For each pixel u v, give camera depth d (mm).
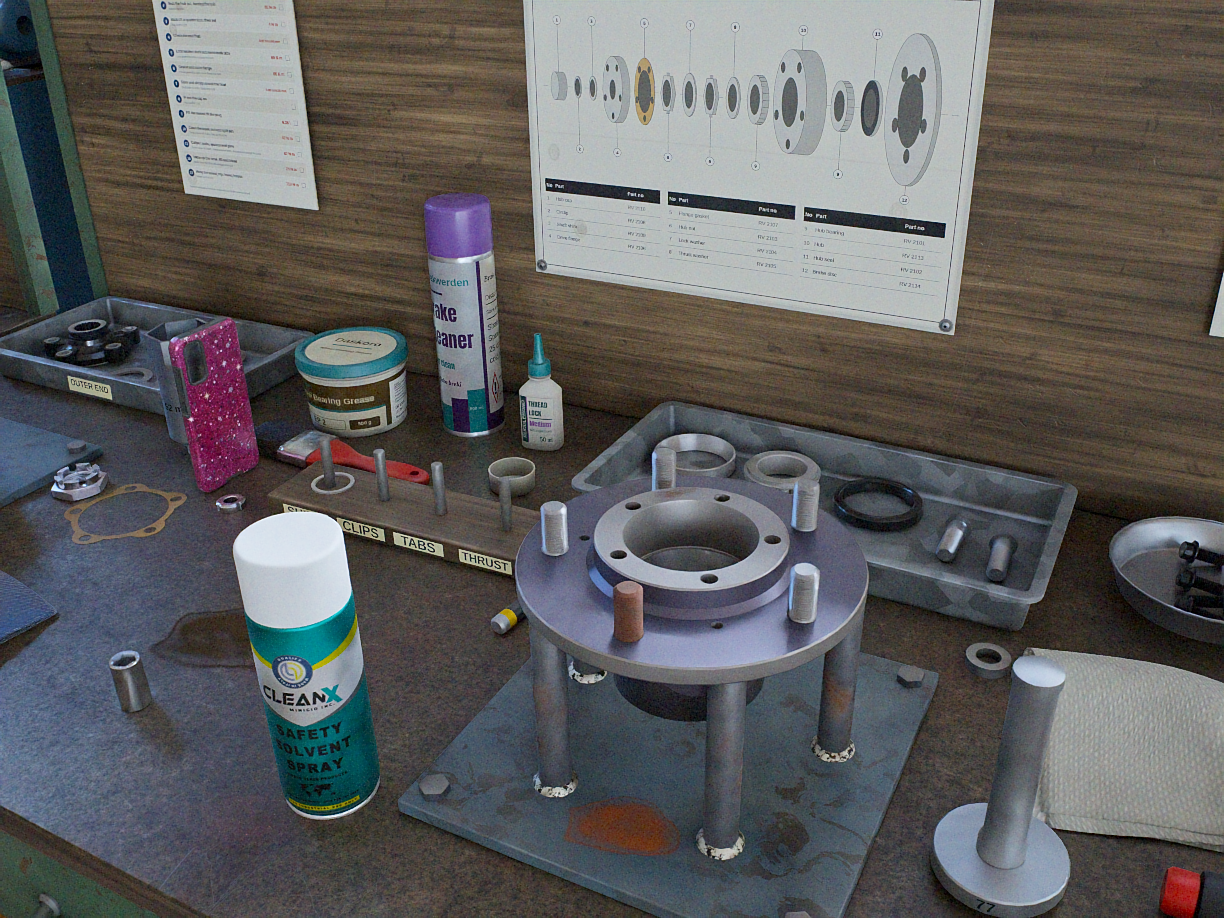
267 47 1191
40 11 1333
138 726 760
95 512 1024
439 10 1083
